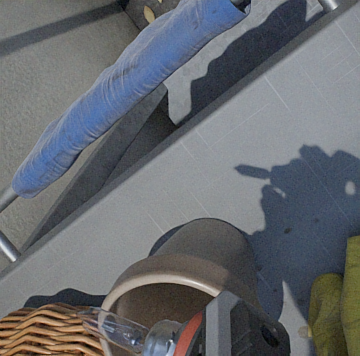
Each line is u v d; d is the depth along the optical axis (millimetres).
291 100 427
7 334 506
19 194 578
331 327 485
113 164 955
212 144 458
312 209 459
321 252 473
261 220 475
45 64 1073
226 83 1153
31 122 979
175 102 1197
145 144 1193
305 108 427
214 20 456
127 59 514
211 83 1160
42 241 562
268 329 161
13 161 911
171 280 392
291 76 419
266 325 160
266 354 152
